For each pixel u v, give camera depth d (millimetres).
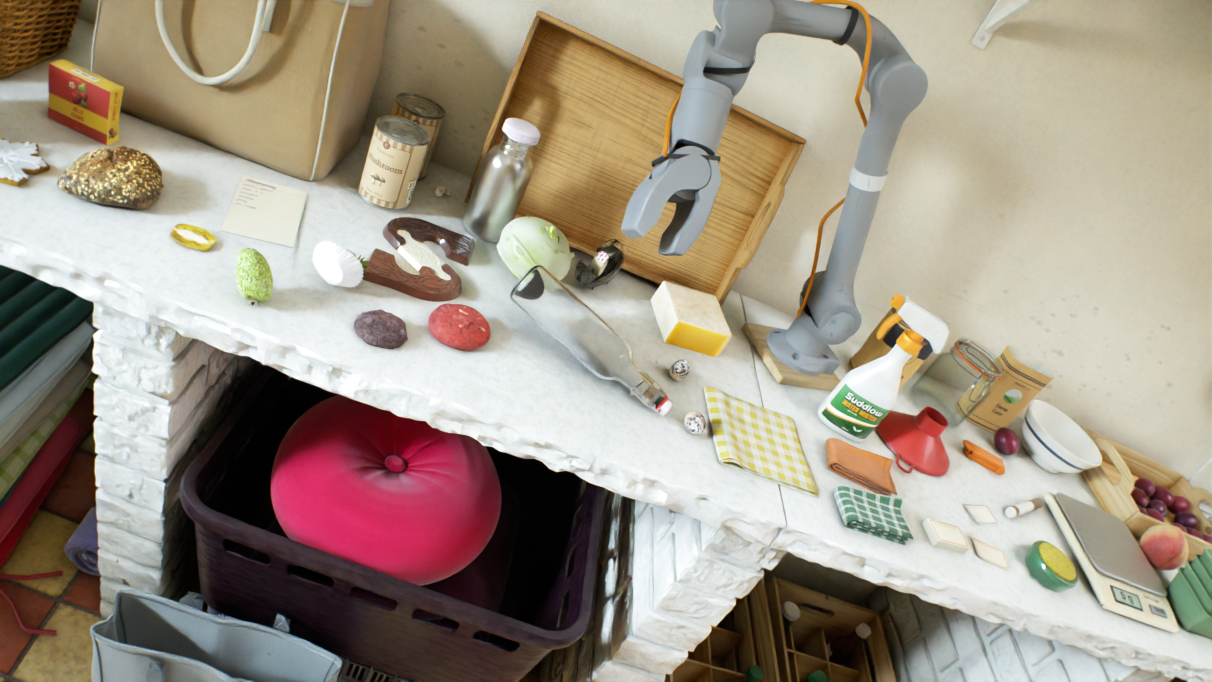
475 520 1063
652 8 1048
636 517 1262
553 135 1121
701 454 902
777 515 872
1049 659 1248
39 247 692
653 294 1172
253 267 750
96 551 1146
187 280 750
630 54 1048
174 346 797
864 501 945
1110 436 1470
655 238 1190
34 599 1122
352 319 816
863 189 993
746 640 1570
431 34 1084
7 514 1134
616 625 1129
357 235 946
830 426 1077
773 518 865
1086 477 1357
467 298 943
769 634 1495
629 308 1104
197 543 974
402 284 890
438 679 1103
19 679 1024
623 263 1167
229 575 990
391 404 788
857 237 1037
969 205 1197
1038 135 1119
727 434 938
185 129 935
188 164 906
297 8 849
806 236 1247
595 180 1150
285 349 754
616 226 1179
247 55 852
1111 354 1351
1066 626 968
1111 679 1116
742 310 1268
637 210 883
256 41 843
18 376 1036
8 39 834
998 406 1290
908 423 1129
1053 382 1397
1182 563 1167
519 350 905
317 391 1340
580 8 1053
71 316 1150
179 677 945
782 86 1104
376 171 987
